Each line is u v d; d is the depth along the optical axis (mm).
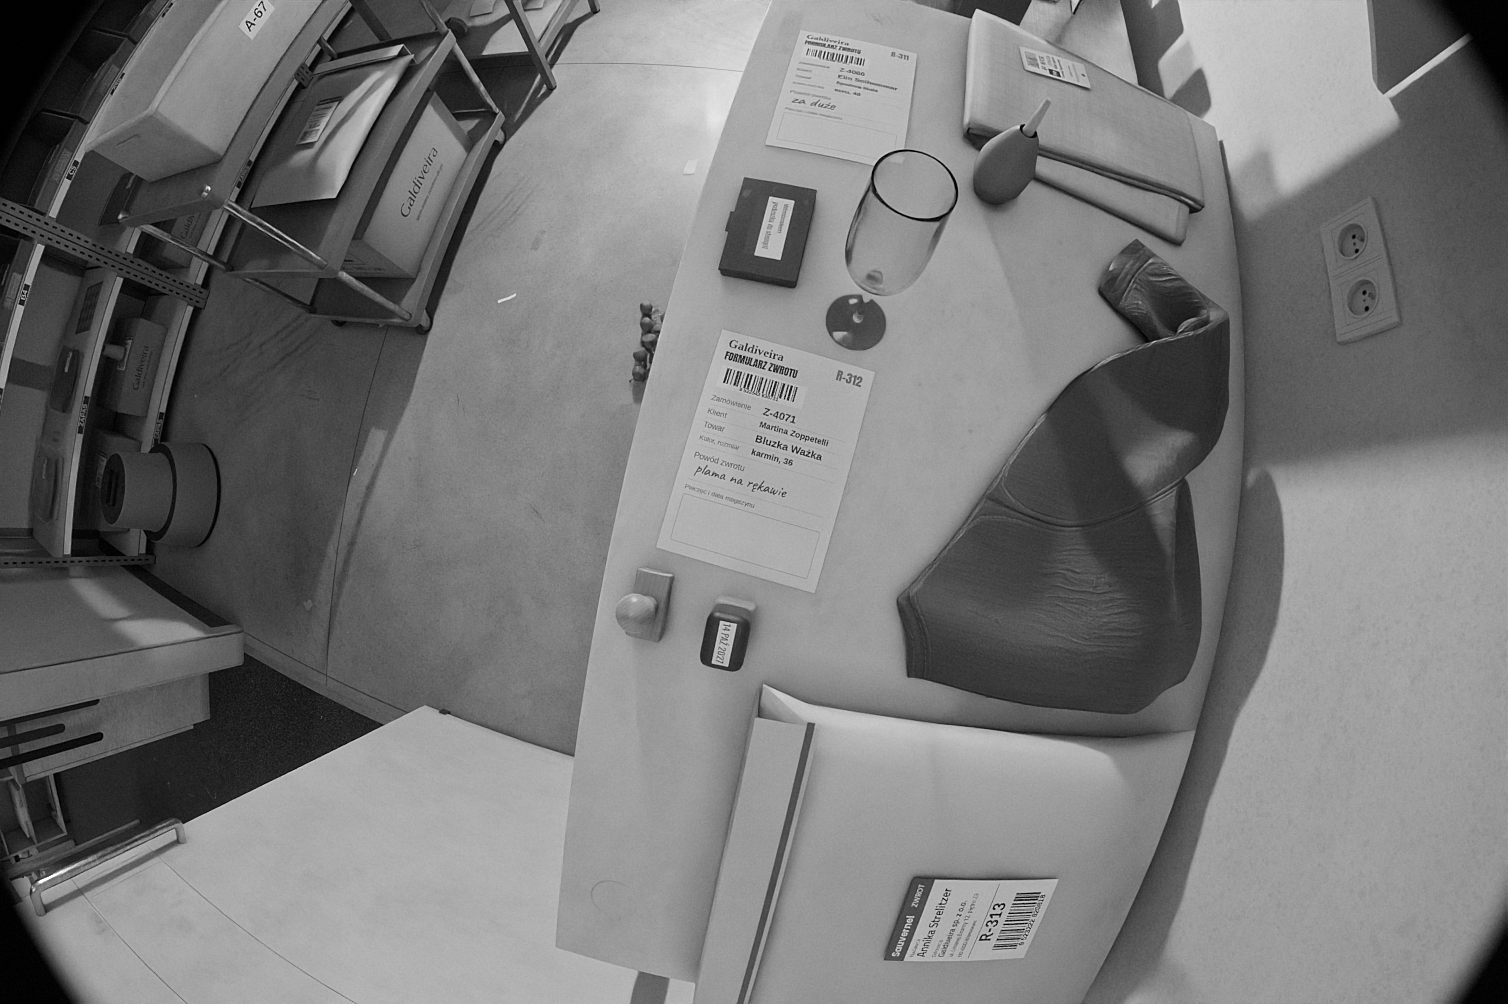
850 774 392
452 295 1389
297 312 1389
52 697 550
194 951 296
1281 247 411
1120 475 444
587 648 1353
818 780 390
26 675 473
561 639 1354
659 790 457
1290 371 410
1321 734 301
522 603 1357
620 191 1401
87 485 1104
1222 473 470
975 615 437
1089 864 382
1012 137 384
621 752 458
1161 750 405
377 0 1455
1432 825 157
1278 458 425
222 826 533
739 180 479
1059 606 431
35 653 541
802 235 460
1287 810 308
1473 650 167
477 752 1184
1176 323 458
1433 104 153
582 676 1350
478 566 1360
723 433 468
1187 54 528
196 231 1268
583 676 1350
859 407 470
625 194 1401
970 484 468
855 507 467
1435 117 156
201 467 1283
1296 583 377
